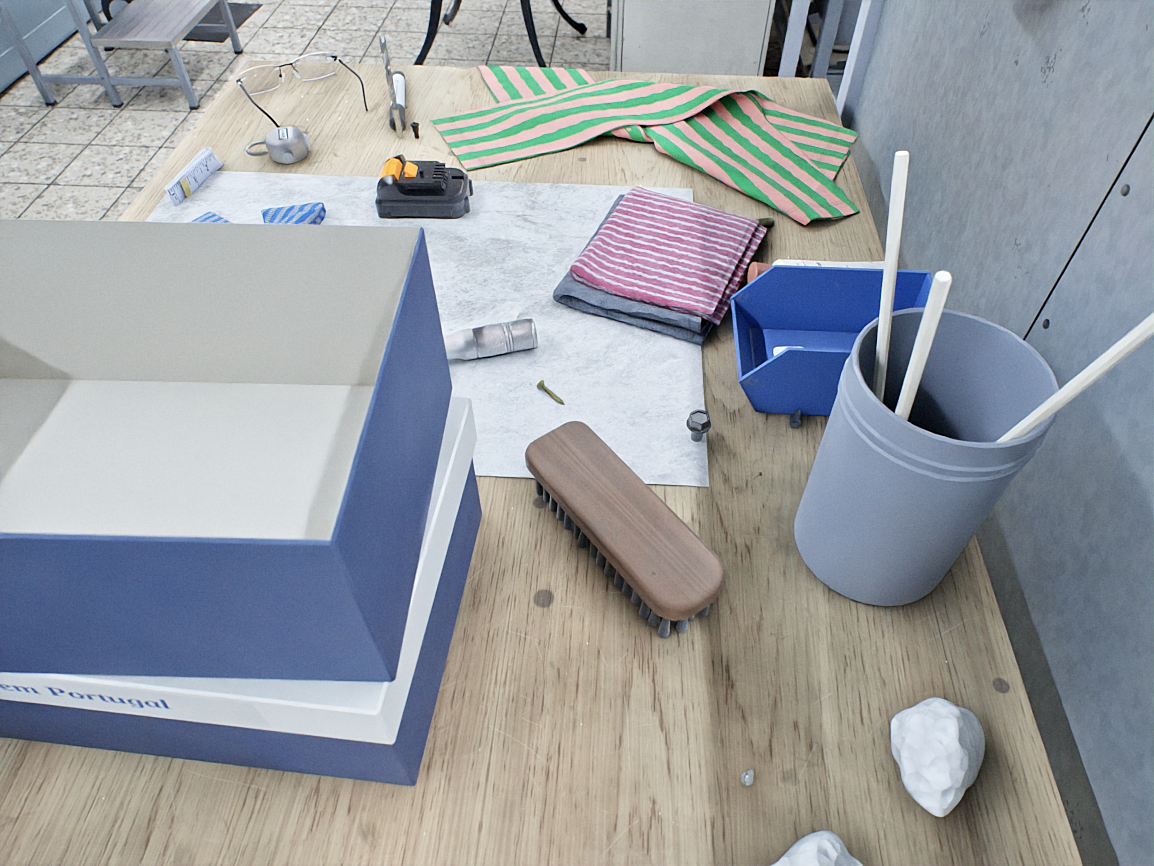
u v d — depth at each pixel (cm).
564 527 55.3
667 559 48.9
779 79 103.7
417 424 38.7
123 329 44.8
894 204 40.0
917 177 82.9
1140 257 46.6
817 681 48.3
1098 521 49.4
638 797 43.7
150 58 304.0
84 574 28.6
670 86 97.1
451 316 70.9
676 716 46.8
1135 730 45.0
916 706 43.9
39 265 41.5
